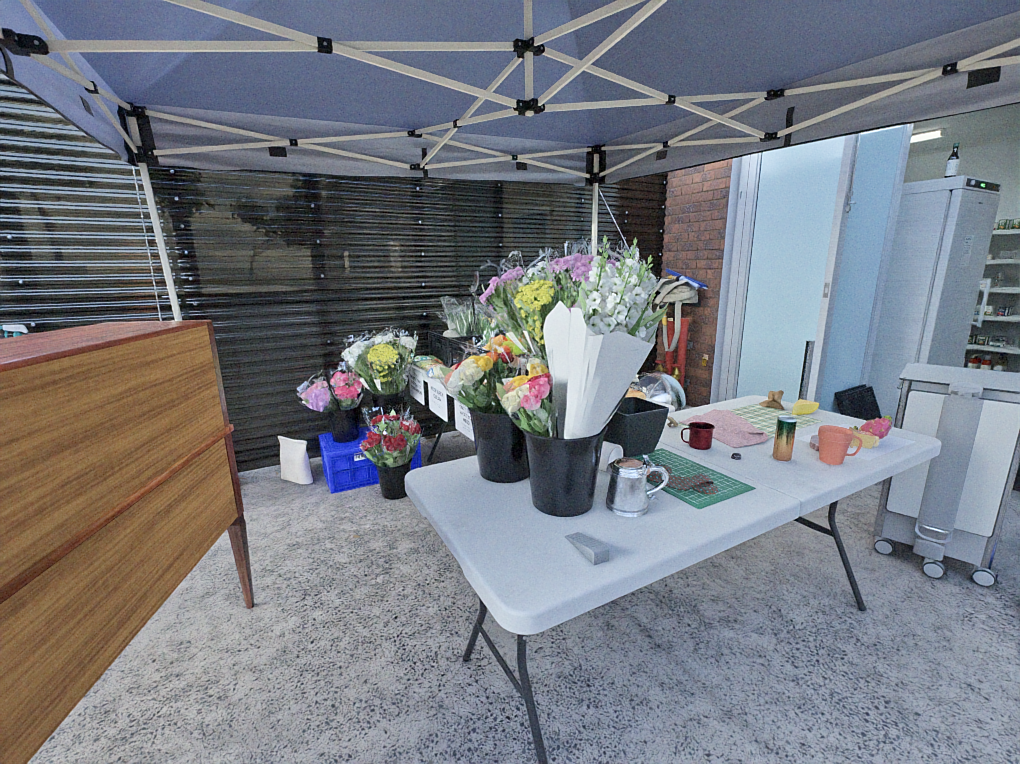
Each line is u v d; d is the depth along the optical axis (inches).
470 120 88.90
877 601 76.12
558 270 58.65
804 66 86.18
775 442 60.36
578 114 127.43
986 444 72.95
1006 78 68.30
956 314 130.15
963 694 59.52
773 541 93.07
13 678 35.13
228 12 52.10
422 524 101.12
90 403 43.63
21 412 36.63
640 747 53.52
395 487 111.03
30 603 36.79
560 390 49.65
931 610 73.98
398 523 101.65
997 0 64.21
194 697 60.63
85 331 54.61
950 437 75.24
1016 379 79.12
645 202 190.82
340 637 70.22
